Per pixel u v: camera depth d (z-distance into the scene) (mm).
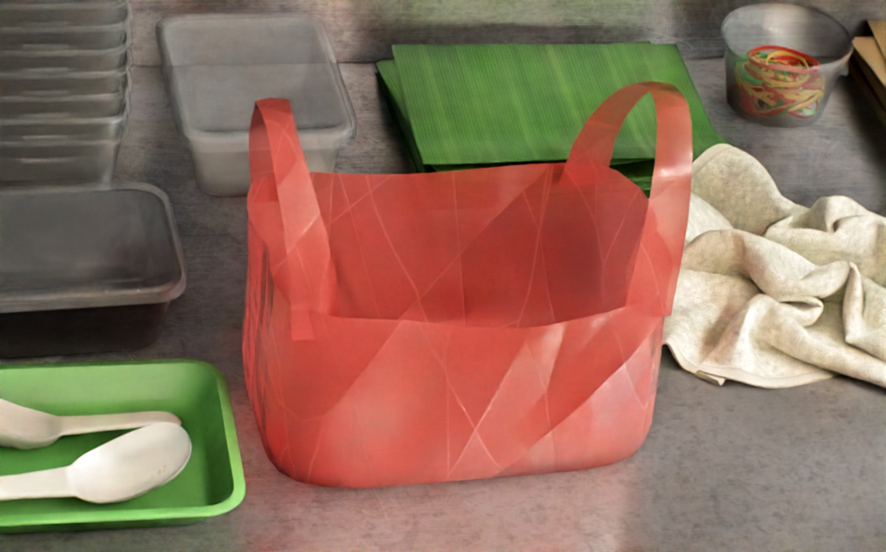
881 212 1792
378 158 1801
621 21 1927
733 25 1945
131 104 1837
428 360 1439
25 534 1436
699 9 1932
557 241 1615
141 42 1870
